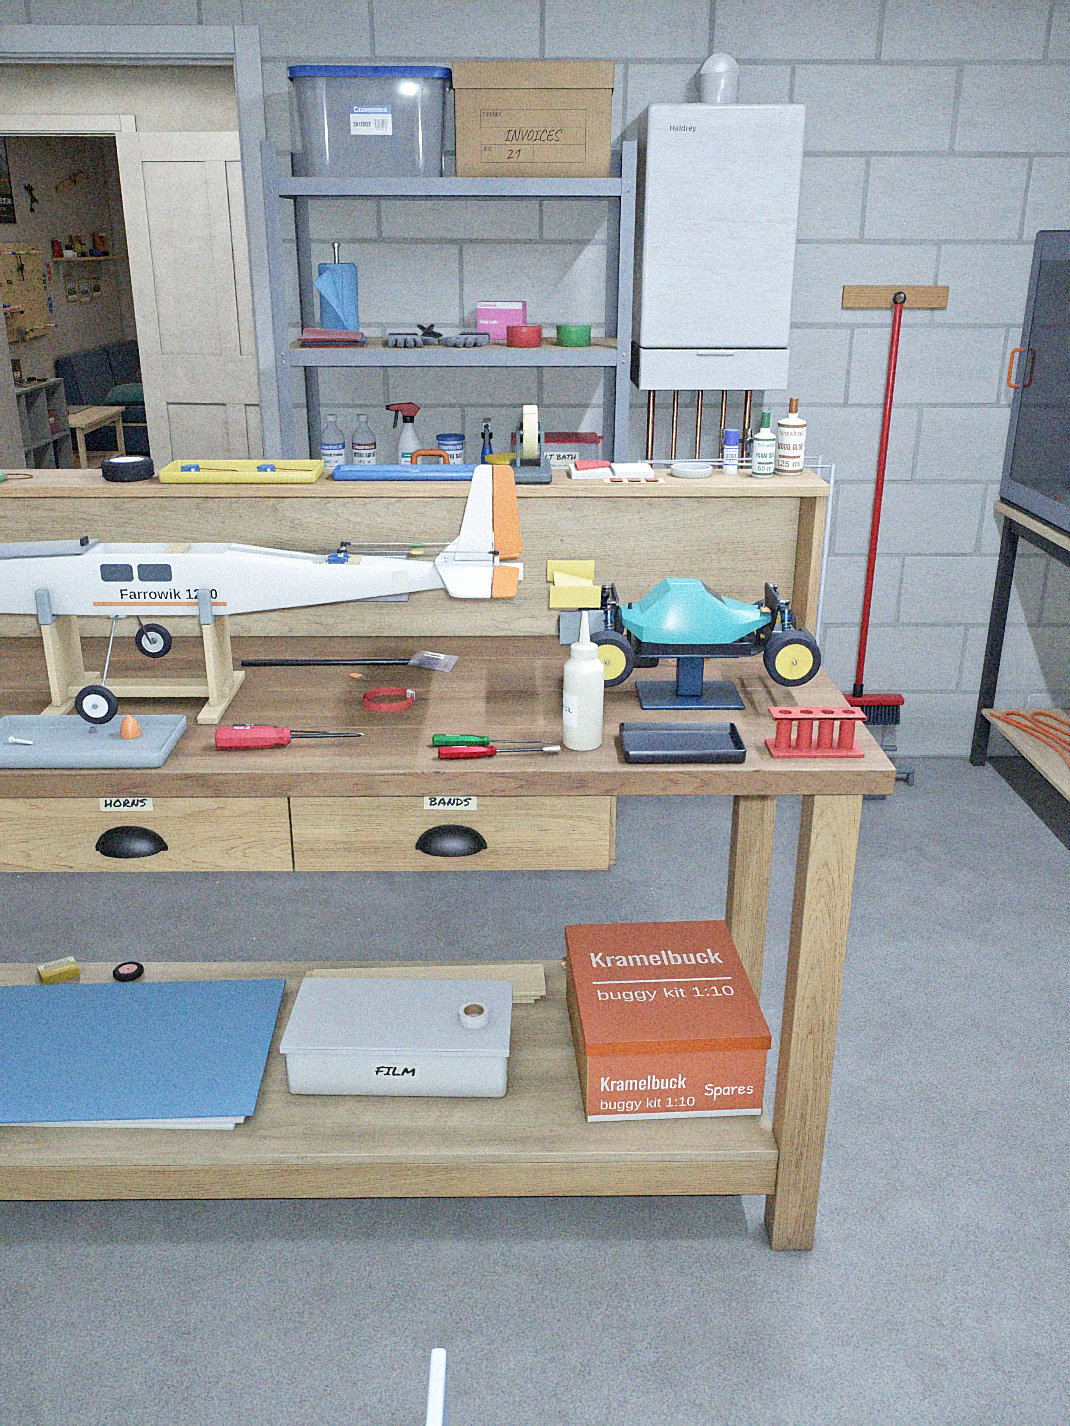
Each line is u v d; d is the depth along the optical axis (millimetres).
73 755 1674
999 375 3570
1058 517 3252
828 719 1712
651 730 1798
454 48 3246
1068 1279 1993
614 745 1763
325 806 1740
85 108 5544
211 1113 2042
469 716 1869
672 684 1988
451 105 3295
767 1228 2080
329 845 1762
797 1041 1896
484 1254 2040
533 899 3136
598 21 3228
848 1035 2603
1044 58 3273
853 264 3455
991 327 3522
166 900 3128
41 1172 1982
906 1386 1806
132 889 3181
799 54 3262
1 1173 1982
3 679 2023
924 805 3661
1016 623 3848
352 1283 1983
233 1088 2102
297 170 3346
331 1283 1983
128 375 10032
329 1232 2084
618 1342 1877
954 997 2734
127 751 1701
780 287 3208
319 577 1830
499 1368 1834
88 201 9564
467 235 3414
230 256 5640
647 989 2127
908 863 3321
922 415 3610
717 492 2036
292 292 3462
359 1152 1981
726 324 3240
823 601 3812
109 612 1838
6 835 1750
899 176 3374
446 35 3234
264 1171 1987
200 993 2366
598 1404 1778
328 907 3097
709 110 3054
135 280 5734
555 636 2246
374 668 2078
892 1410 1769
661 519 2173
